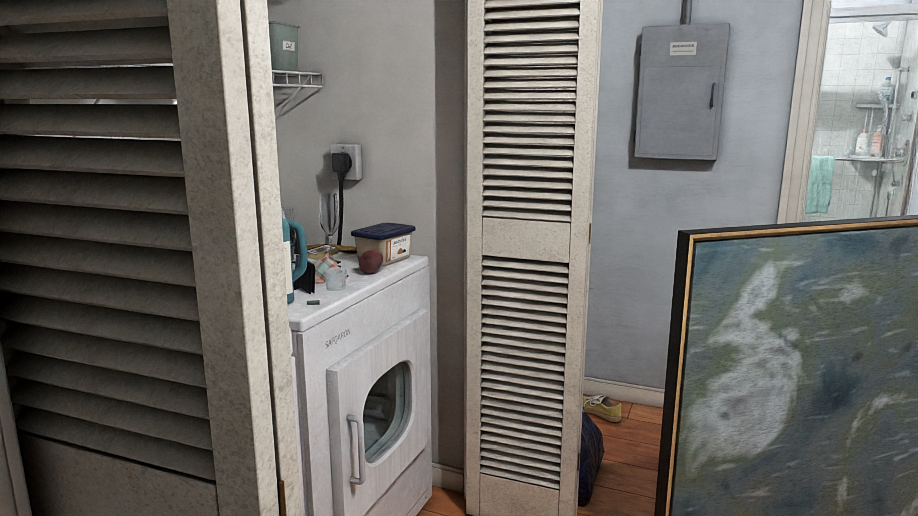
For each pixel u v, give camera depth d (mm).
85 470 665
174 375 588
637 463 2569
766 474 1786
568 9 1753
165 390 610
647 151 2721
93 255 604
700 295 1578
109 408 644
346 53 2174
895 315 1789
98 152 575
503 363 2074
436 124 2104
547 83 1812
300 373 1523
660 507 1724
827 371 1763
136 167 547
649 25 2698
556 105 1820
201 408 588
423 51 2065
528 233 1924
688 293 1569
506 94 1864
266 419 580
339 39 2172
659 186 2827
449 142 2101
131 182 576
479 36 1843
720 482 1743
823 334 1727
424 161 2151
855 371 1794
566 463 2050
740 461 1746
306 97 2273
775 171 2637
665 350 2979
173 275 562
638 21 2711
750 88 2605
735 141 2670
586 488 2261
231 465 584
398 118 2153
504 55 1900
